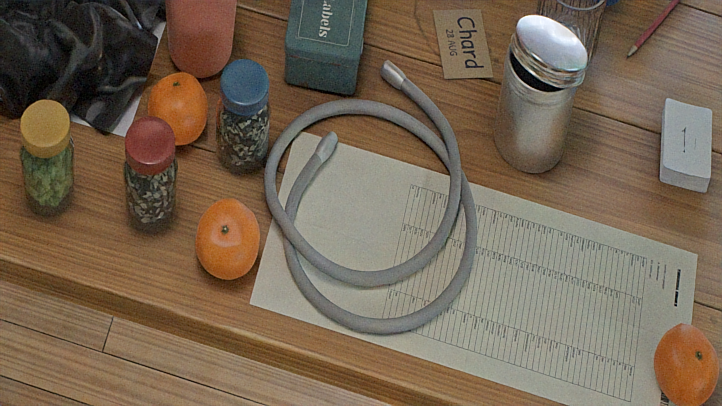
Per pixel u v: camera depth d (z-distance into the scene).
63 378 2.593
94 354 2.616
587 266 1.751
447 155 1.806
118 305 1.733
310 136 1.831
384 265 1.746
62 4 1.888
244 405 2.576
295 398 2.584
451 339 1.701
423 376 1.678
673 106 1.842
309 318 1.710
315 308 1.716
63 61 1.808
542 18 1.780
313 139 1.829
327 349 1.692
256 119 1.774
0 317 2.648
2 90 1.801
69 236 1.756
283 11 1.924
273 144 1.824
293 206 1.765
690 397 1.637
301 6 1.856
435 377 1.678
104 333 2.637
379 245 1.758
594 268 1.750
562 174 1.814
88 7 1.804
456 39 1.905
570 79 1.732
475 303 1.724
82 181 1.794
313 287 1.713
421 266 1.737
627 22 1.932
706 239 1.774
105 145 1.819
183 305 1.715
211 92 1.860
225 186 1.794
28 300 2.665
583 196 1.799
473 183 1.804
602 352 1.697
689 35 1.926
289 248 1.737
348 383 1.699
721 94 1.881
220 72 1.875
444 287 1.733
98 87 1.852
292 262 1.729
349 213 1.779
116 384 2.590
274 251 1.751
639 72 1.893
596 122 1.853
